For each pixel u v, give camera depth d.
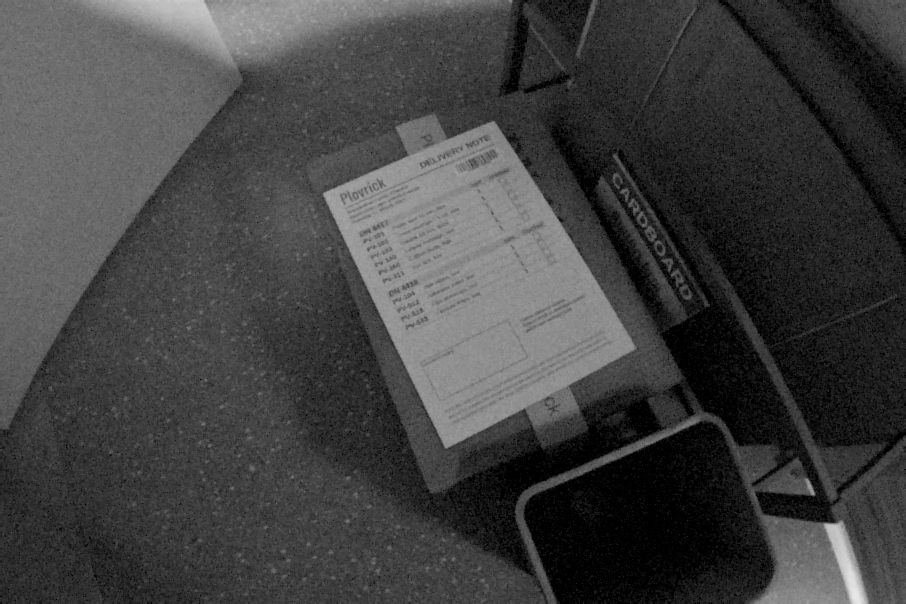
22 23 0.388
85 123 0.570
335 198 0.500
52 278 0.641
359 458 0.653
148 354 0.692
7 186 0.497
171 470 0.647
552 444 0.433
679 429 0.397
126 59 0.575
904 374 0.321
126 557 0.613
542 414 0.441
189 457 0.652
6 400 0.635
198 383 0.680
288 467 0.650
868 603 0.577
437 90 0.813
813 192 0.354
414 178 0.505
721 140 0.432
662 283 0.482
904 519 0.610
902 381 0.325
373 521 0.631
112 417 0.666
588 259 0.482
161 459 0.651
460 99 0.807
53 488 0.636
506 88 0.631
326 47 0.844
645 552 0.561
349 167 0.512
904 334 0.311
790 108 0.338
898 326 0.315
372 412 0.669
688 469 0.471
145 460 0.650
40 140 0.514
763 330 0.486
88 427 0.662
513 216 0.493
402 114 0.800
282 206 0.755
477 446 0.435
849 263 0.345
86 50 0.506
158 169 0.747
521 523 0.379
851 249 0.338
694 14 0.383
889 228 0.295
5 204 0.506
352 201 0.498
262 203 0.757
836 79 0.291
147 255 0.735
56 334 0.695
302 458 0.653
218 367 0.687
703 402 0.630
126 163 0.677
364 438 0.660
